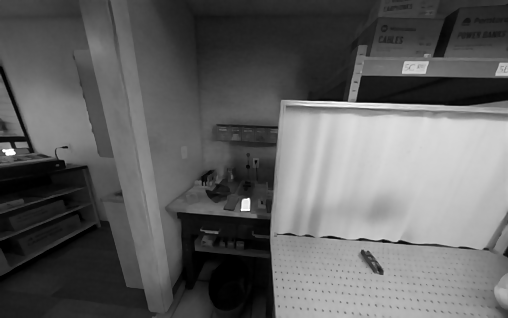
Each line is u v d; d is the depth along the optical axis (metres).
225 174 1.344
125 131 0.595
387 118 0.535
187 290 1.020
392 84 0.756
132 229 0.730
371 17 0.589
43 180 1.433
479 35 0.515
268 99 1.146
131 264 0.959
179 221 0.996
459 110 0.489
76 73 1.208
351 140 0.571
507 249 1.323
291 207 0.665
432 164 0.583
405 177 0.601
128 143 0.608
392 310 0.406
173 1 0.809
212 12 1.000
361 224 0.658
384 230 0.675
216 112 1.203
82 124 1.324
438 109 0.492
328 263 0.546
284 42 1.038
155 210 0.744
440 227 0.653
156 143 0.742
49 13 1.076
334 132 0.563
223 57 1.093
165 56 0.771
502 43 0.511
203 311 0.906
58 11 1.053
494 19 0.499
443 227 0.653
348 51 0.692
